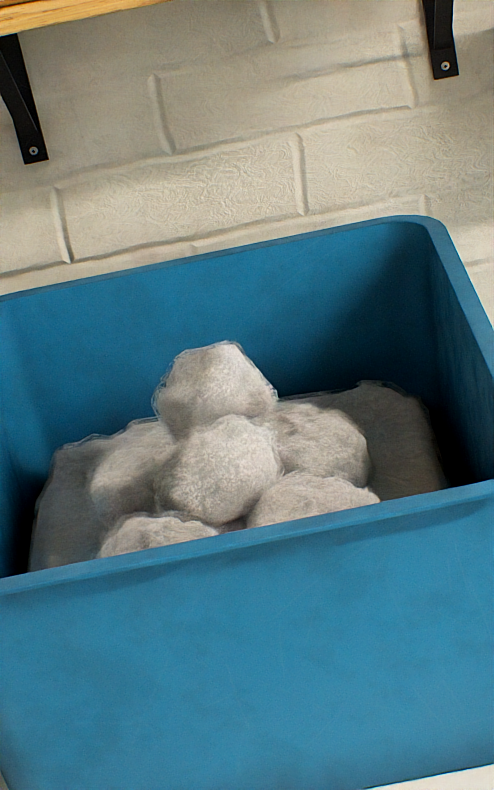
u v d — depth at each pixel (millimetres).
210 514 1313
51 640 1195
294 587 1189
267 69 1679
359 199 1739
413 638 1218
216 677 1221
